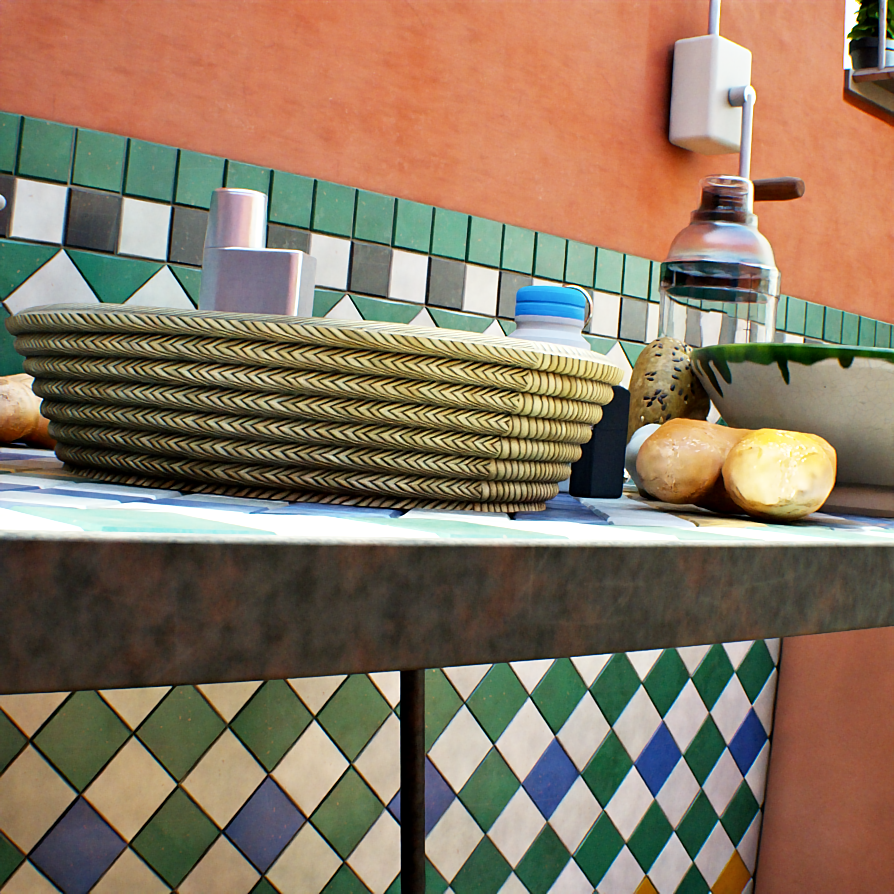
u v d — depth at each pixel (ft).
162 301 3.719
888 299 6.559
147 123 3.663
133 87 3.622
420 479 1.471
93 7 3.513
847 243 6.252
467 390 1.442
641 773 5.364
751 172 5.667
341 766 4.272
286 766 4.119
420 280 4.377
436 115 4.405
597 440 2.201
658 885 5.505
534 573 1.148
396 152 4.298
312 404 1.392
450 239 4.456
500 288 4.632
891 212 6.542
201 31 3.759
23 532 0.828
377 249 4.243
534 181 4.745
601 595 1.211
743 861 5.956
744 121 5.067
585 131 4.916
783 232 5.861
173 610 0.903
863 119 6.312
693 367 2.630
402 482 1.459
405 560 1.046
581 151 4.907
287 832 4.138
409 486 1.463
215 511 1.163
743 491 1.824
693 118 5.109
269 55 3.929
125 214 3.614
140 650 0.886
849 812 5.672
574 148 4.880
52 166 3.450
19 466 1.628
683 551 1.292
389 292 4.292
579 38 4.865
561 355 1.487
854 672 5.707
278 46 3.949
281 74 3.965
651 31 5.151
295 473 1.427
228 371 1.381
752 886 6.021
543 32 4.731
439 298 4.438
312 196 4.063
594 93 4.939
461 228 4.487
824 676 5.815
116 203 3.594
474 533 1.166
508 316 4.667
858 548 1.530
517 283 4.687
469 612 1.097
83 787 3.627
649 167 5.185
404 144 4.319
